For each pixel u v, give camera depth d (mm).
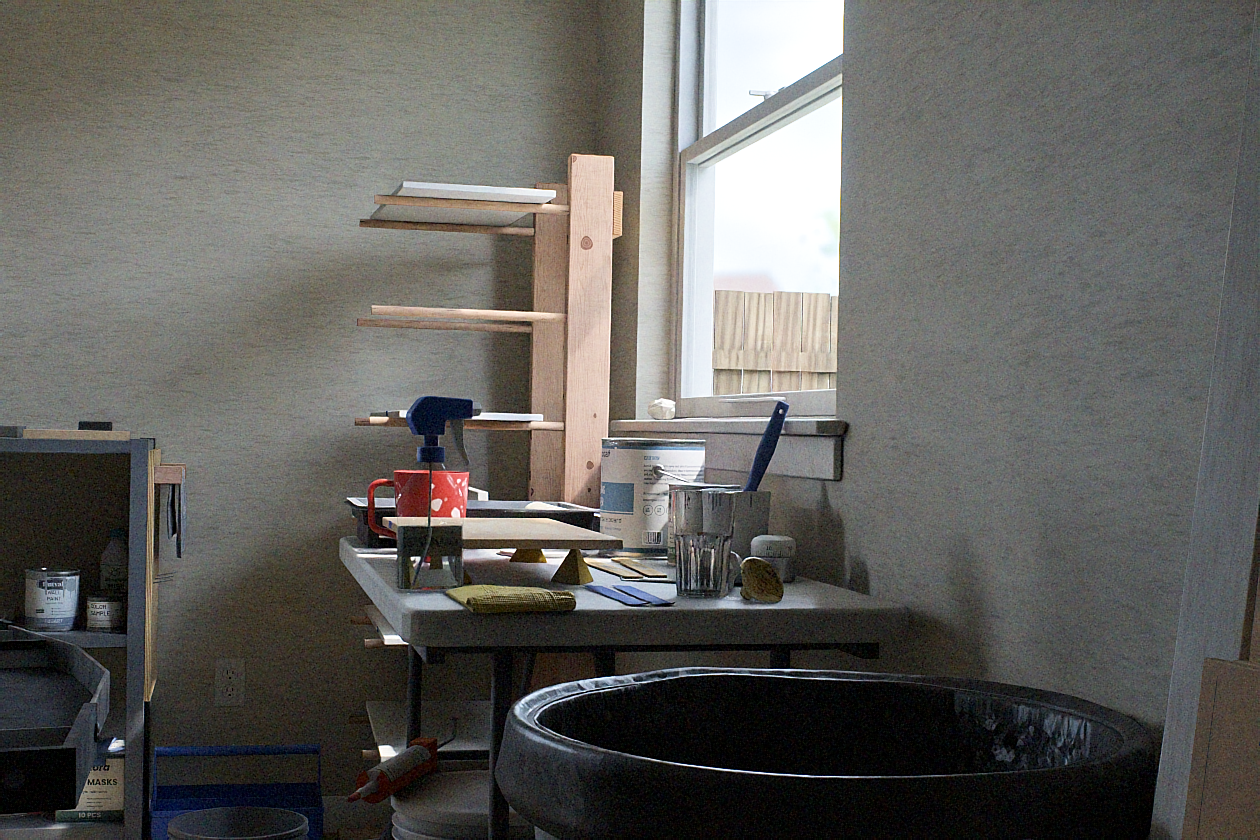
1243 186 1189
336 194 3814
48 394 3665
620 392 3645
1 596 3642
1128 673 1551
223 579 3755
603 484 2651
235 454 3761
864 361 2231
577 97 3946
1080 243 1660
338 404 3815
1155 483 1513
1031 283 1762
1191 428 1457
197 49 3740
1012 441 1798
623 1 3703
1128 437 1562
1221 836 1044
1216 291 1423
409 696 2894
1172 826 1158
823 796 1186
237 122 3761
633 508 2601
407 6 3851
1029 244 1769
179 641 3732
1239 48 1395
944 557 1964
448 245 3874
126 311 3705
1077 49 1672
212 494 3749
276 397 3782
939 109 2005
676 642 1888
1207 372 1435
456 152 3879
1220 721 1062
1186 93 1474
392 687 3844
